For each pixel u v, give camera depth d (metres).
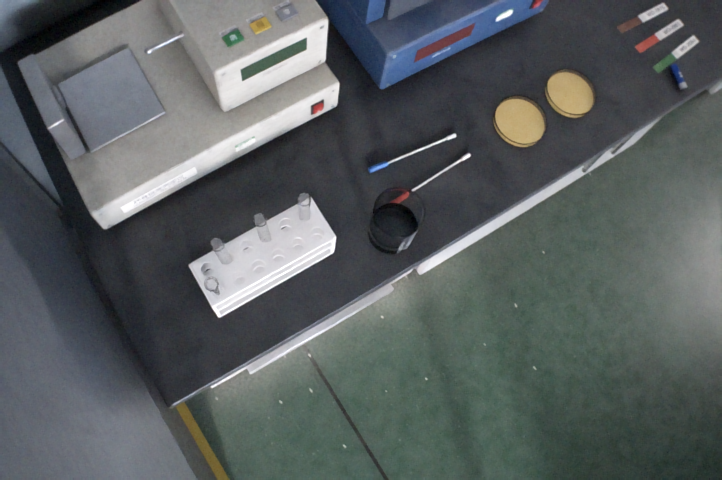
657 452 1.782
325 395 1.785
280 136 1.054
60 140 0.874
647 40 1.151
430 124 1.074
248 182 1.029
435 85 1.095
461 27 1.017
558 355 1.849
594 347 1.861
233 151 0.994
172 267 0.985
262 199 1.023
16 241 1.030
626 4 1.173
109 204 0.920
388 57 0.978
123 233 0.995
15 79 1.060
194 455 1.567
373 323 1.848
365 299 1.636
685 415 1.816
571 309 1.889
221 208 1.015
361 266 1.001
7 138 1.301
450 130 1.073
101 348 1.243
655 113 1.108
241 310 0.973
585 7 1.163
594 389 1.826
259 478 1.713
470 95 1.094
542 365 1.839
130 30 1.000
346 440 1.754
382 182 1.041
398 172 1.047
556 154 1.073
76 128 0.949
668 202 2.004
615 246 1.952
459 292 1.886
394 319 1.854
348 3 0.997
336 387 1.793
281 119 0.989
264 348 0.959
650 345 1.871
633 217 1.982
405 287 1.882
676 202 2.006
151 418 1.330
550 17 1.151
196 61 0.942
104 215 0.936
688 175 2.037
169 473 1.187
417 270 1.823
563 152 1.075
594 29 1.150
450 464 1.749
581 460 1.767
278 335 0.966
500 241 1.936
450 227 1.026
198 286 0.979
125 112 0.955
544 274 1.915
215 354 0.953
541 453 1.768
